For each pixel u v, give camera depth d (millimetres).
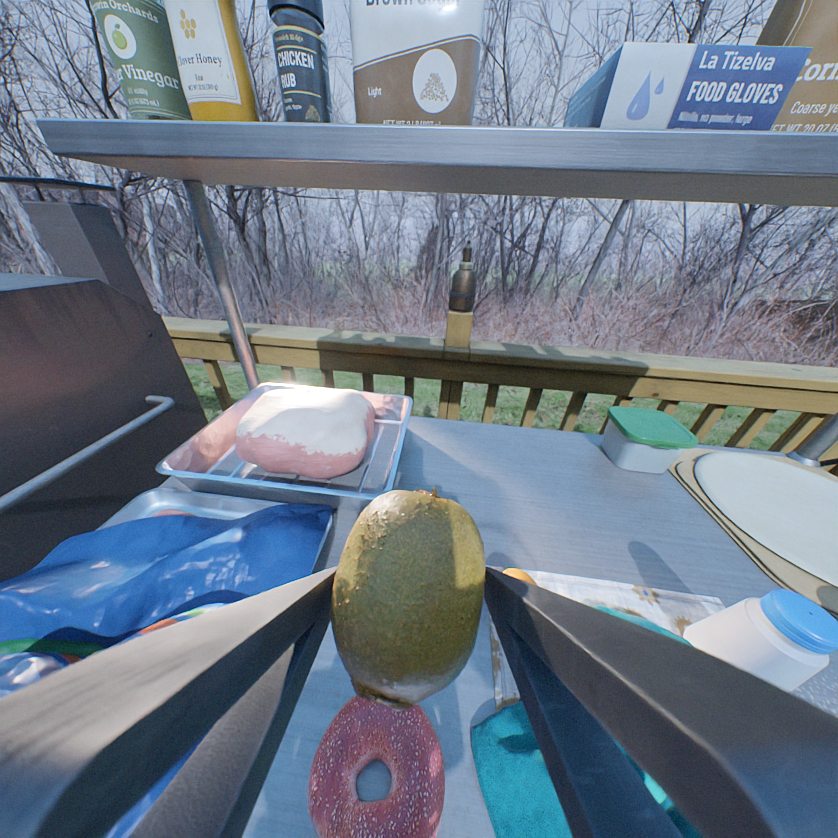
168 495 389
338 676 251
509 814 192
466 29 269
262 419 414
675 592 322
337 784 190
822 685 259
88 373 468
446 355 976
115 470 521
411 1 263
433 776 191
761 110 239
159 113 308
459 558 78
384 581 72
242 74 284
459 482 453
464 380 1035
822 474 501
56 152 279
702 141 223
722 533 392
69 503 459
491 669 259
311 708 233
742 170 229
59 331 428
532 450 529
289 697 64
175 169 326
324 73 300
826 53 244
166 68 298
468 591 75
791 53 222
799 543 369
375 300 8063
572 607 63
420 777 189
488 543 365
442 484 448
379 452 507
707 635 259
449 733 225
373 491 430
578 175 260
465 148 242
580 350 1023
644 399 4068
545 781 195
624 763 52
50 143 275
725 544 378
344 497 367
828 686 258
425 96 294
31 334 399
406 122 305
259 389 576
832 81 251
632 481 471
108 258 553
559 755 54
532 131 231
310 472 403
